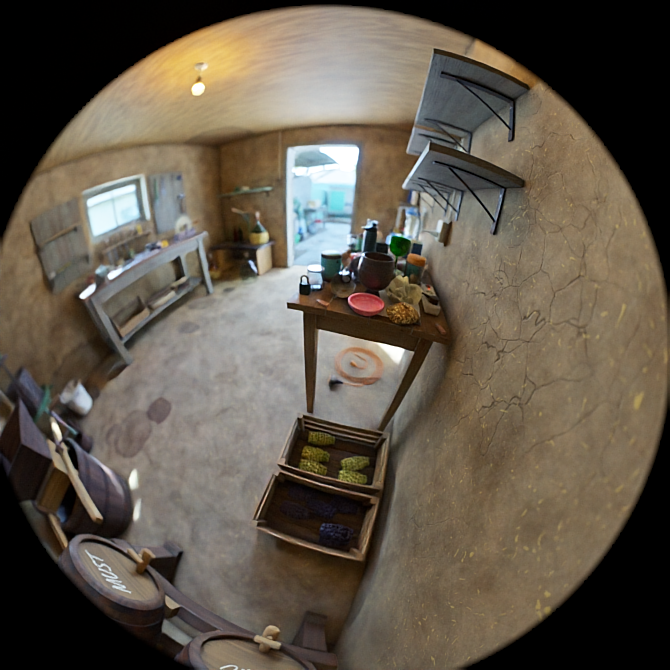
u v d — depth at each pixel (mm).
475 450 332
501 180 241
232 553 585
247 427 1137
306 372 985
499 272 360
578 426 105
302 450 1048
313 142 1666
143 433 959
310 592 480
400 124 1186
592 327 104
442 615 106
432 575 222
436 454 513
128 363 1364
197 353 1570
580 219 89
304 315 761
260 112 1009
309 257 3514
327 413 1256
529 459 175
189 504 725
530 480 154
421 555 309
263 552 620
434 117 355
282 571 556
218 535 641
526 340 253
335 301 698
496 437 279
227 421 1149
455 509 301
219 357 1554
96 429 840
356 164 1779
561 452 119
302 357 1612
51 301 601
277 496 842
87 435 768
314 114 1170
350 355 1657
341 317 660
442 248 865
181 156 1362
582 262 110
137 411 1066
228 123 1105
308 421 1065
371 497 721
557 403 154
